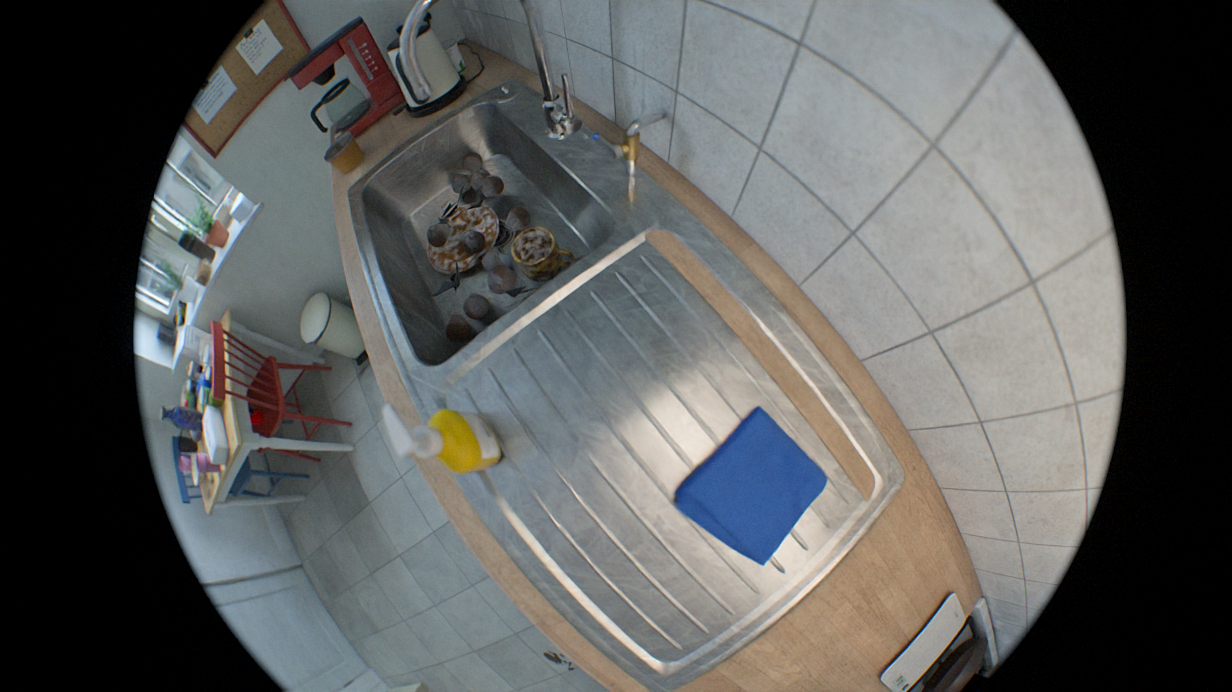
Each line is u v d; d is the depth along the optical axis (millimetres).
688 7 235
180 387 458
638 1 269
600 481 374
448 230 607
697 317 431
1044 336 120
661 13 266
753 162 357
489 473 375
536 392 406
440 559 1068
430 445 257
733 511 340
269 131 449
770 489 347
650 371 413
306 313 997
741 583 329
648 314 435
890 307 306
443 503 357
